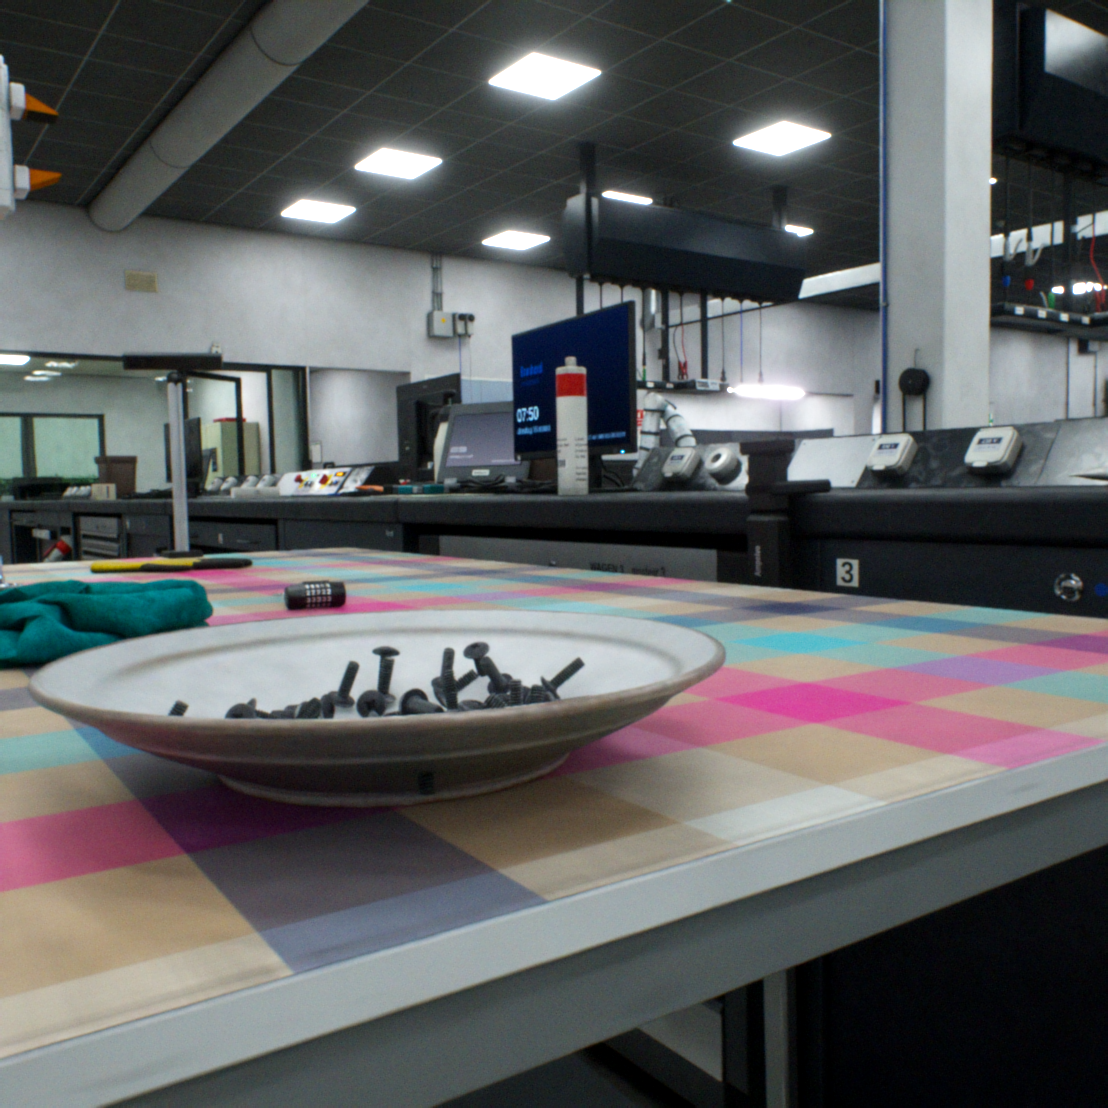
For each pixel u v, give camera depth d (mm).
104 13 6096
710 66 7047
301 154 8703
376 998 254
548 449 2510
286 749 314
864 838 355
